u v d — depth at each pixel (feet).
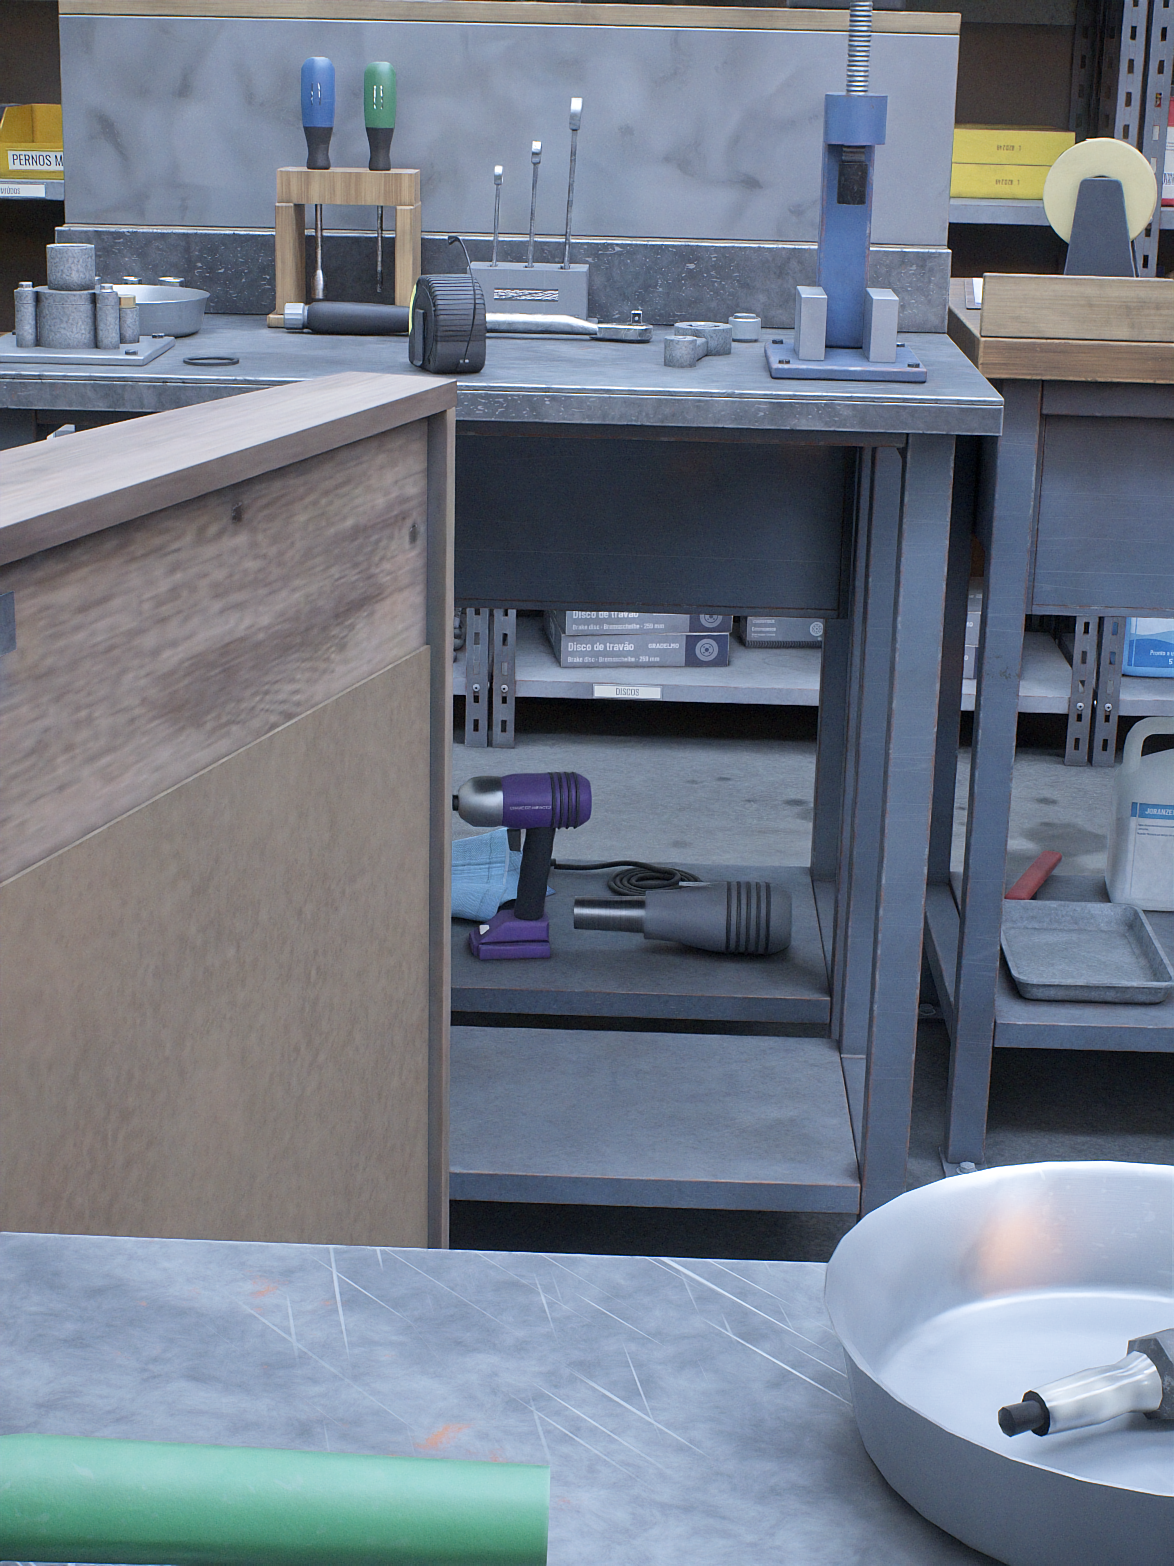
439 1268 2.077
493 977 9.023
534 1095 8.043
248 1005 5.209
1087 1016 8.793
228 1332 1.967
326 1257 2.091
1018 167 13.423
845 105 6.787
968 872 8.579
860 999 8.372
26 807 4.298
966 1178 2.004
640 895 9.842
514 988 8.931
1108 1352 1.948
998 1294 2.015
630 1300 2.033
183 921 4.885
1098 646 13.730
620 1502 1.753
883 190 7.983
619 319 7.986
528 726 14.334
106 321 6.904
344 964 5.663
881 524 7.907
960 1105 8.826
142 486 4.449
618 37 7.874
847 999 8.374
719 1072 8.253
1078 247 8.129
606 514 8.565
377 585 5.613
